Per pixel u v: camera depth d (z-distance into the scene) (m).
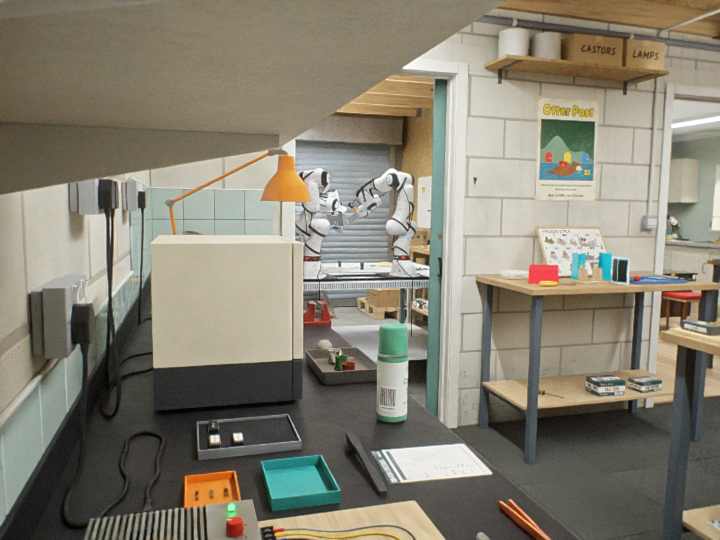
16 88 0.353
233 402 1.041
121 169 0.531
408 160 7.450
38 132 0.509
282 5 0.204
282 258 1.039
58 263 0.847
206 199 2.905
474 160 3.303
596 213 3.569
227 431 0.917
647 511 2.482
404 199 3.997
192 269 0.997
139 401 1.082
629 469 2.894
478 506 0.714
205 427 0.932
